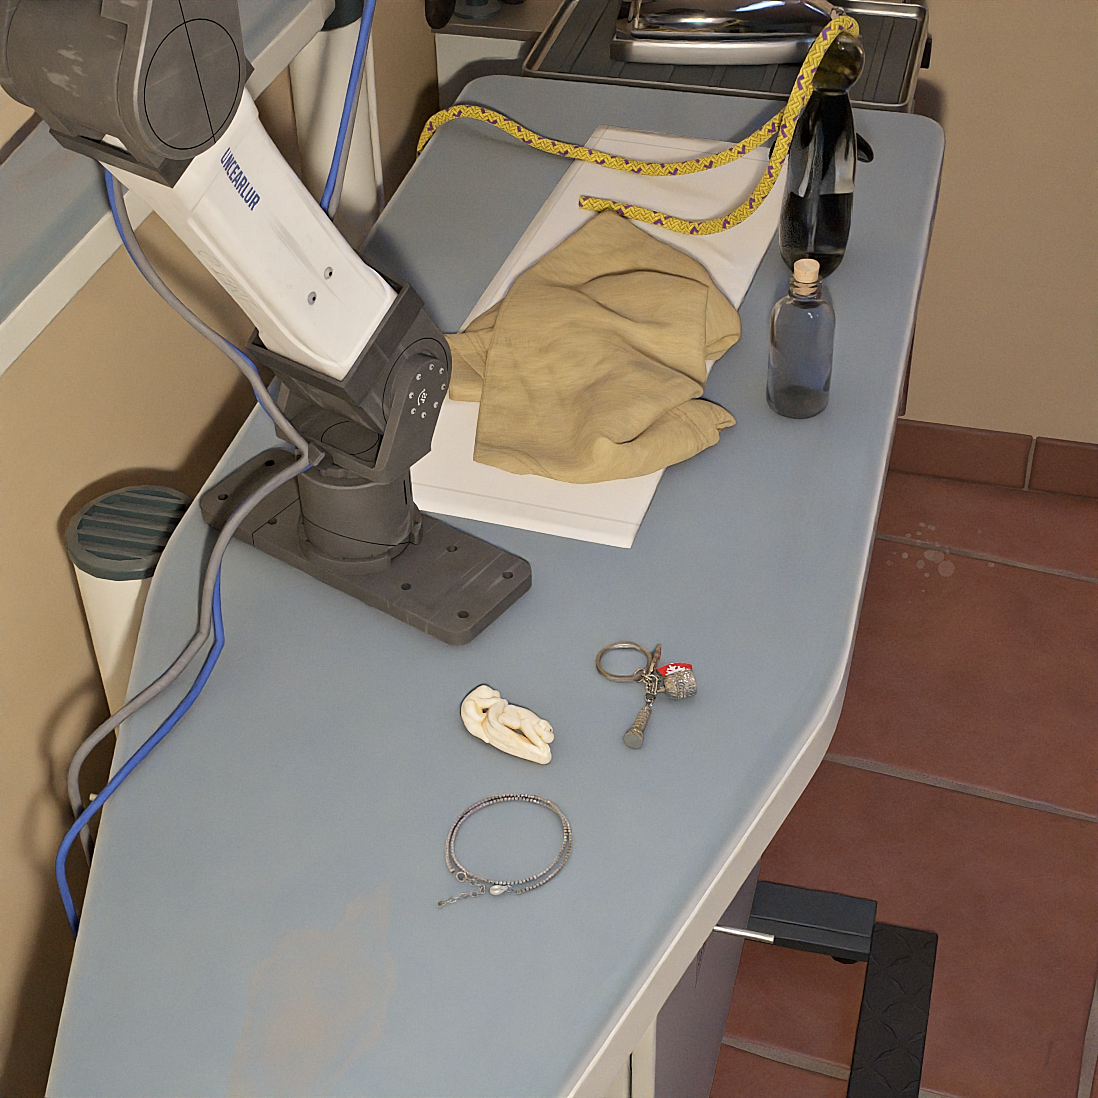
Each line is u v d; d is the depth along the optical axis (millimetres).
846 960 1923
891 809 2094
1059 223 2285
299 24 1260
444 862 875
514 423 1134
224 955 835
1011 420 2483
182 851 883
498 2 1835
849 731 2192
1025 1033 1855
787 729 941
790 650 984
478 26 1805
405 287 938
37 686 1310
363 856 879
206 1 734
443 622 988
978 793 2113
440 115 1454
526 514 1075
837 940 1850
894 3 1656
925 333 2432
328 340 914
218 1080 783
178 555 1056
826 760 2156
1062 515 2498
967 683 2250
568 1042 797
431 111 2021
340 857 879
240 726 948
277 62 1236
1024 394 2452
